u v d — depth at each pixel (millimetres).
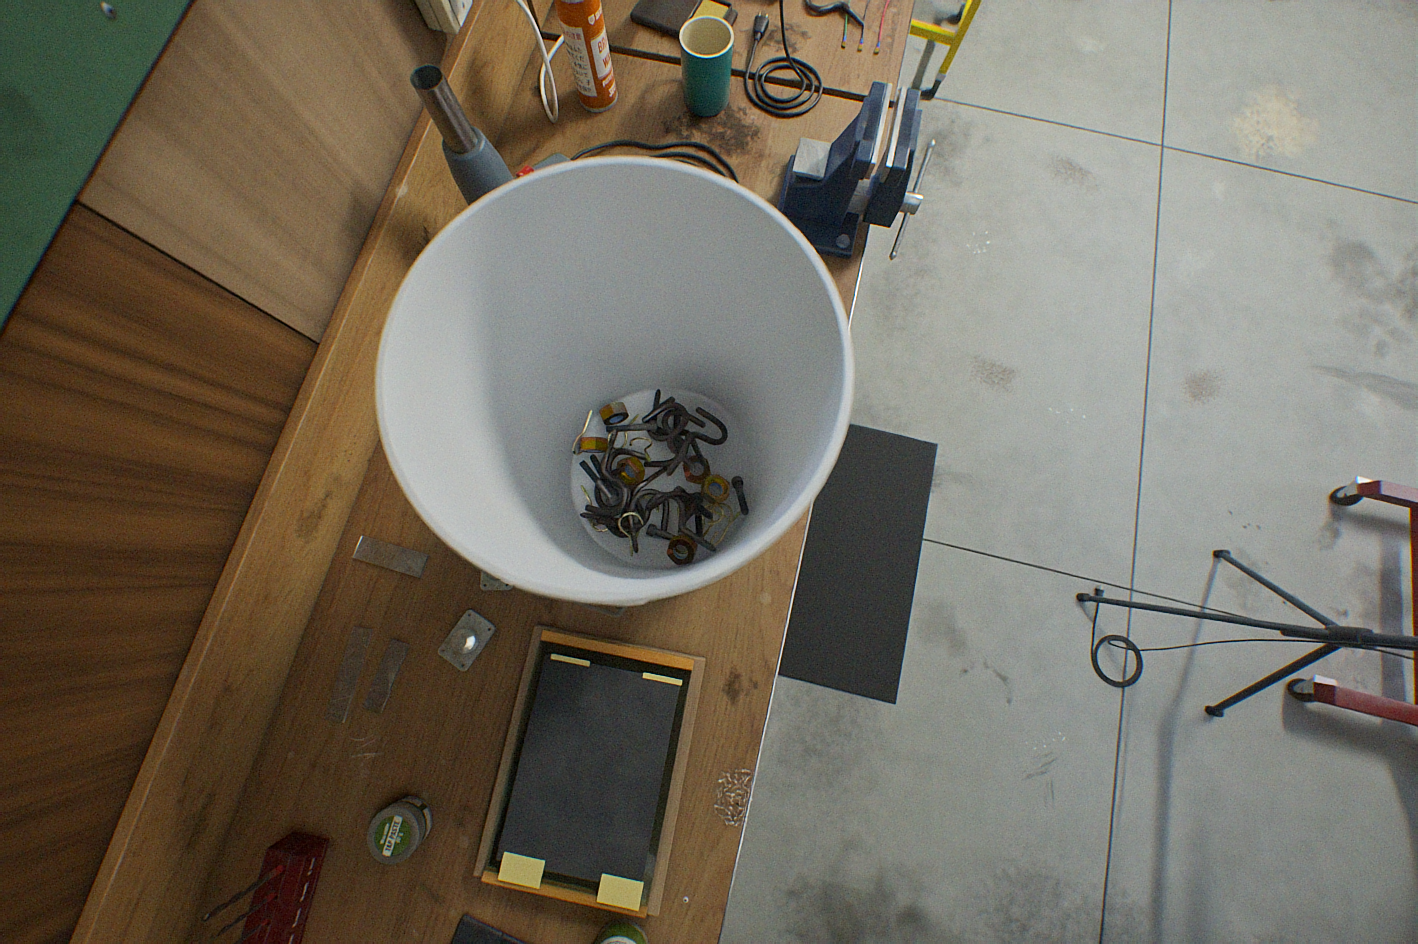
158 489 413
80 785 407
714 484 607
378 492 621
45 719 373
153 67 343
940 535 1488
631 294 433
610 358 532
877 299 1640
